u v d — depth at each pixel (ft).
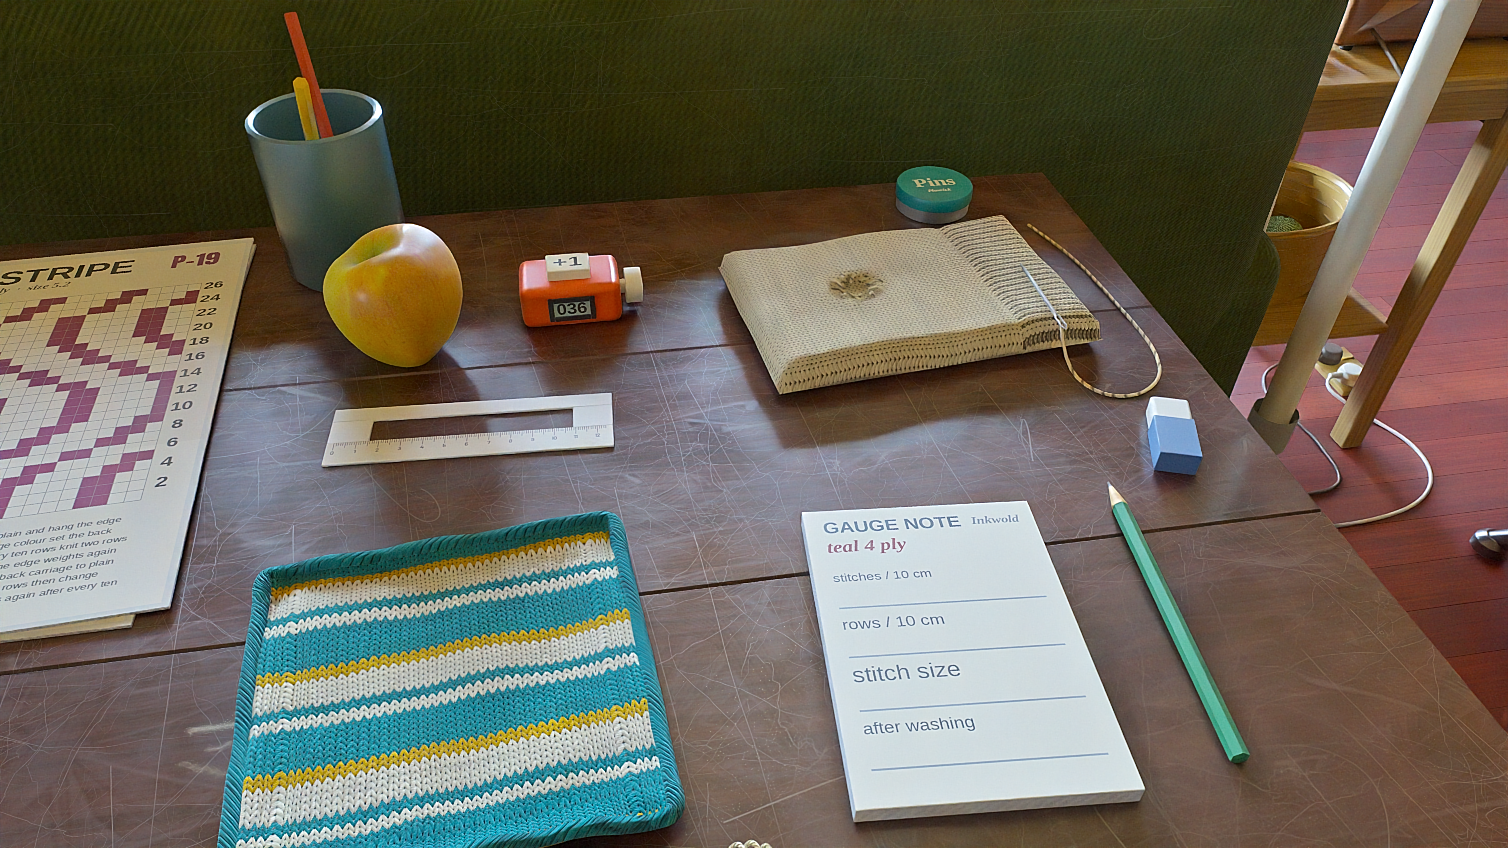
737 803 1.258
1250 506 1.654
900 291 1.969
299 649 1.390
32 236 2.489
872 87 2.659
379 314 1.740
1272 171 3.092
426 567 1.505
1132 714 1.361
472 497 1.641
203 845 1.208
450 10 2.431
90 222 2.491
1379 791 1.284
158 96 2.386
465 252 2.183
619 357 1.920
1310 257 4.909
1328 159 7.841
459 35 2.444
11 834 1.214
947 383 1.878
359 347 1.811
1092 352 1.955
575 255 1.981
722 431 1.769
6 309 1.983
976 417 1.808
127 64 2.343
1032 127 2.778
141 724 1.326
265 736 1.286
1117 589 1.521
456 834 1.201
